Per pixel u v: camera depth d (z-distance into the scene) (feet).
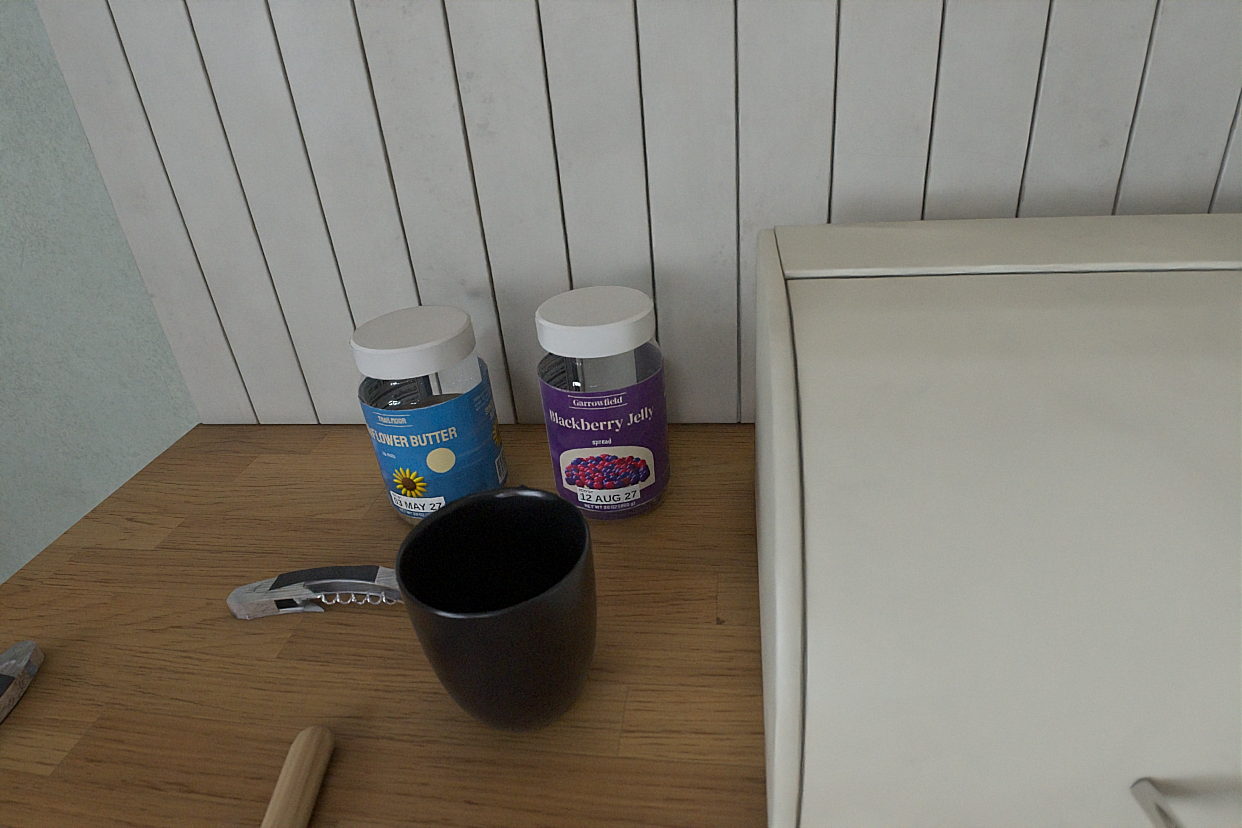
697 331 1.737
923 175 1.485
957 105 1.408
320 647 1.279
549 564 1.168
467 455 1.496
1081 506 0.782
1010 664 0.769
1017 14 1.312
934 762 0.797
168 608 1.400
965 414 0.847
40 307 2.012
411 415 1.407
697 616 1.276
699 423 1.879
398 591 1.385
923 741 0.793
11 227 1.888
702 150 1.522
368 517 1.626
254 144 1.646
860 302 1.001
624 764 1.028
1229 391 0.813
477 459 1.520
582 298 1.460
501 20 1.444
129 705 1.185
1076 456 0.803
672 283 1.684
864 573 0.803
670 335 1.752
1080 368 0.859
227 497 1.748
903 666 0.788
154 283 1.878
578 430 1.419
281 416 2.048
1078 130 1.397
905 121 1.437
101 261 1.904
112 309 1.980
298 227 1.740
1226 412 0.799
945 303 0.976
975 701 0.776
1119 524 0.768
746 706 1.099
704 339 1.745
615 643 1.236
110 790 1.039
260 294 1.851
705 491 1.609
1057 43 1.325
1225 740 0.738
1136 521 0.766
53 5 1.537
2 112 1.719
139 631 1.346
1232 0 1.242
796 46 1.396
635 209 1.607
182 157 1.686
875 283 1.046
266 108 1.599
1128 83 1.340
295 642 1.294
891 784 0.812
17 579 1.515
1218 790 0.752
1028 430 0.824
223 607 1.392
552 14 1.426
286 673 1.229
